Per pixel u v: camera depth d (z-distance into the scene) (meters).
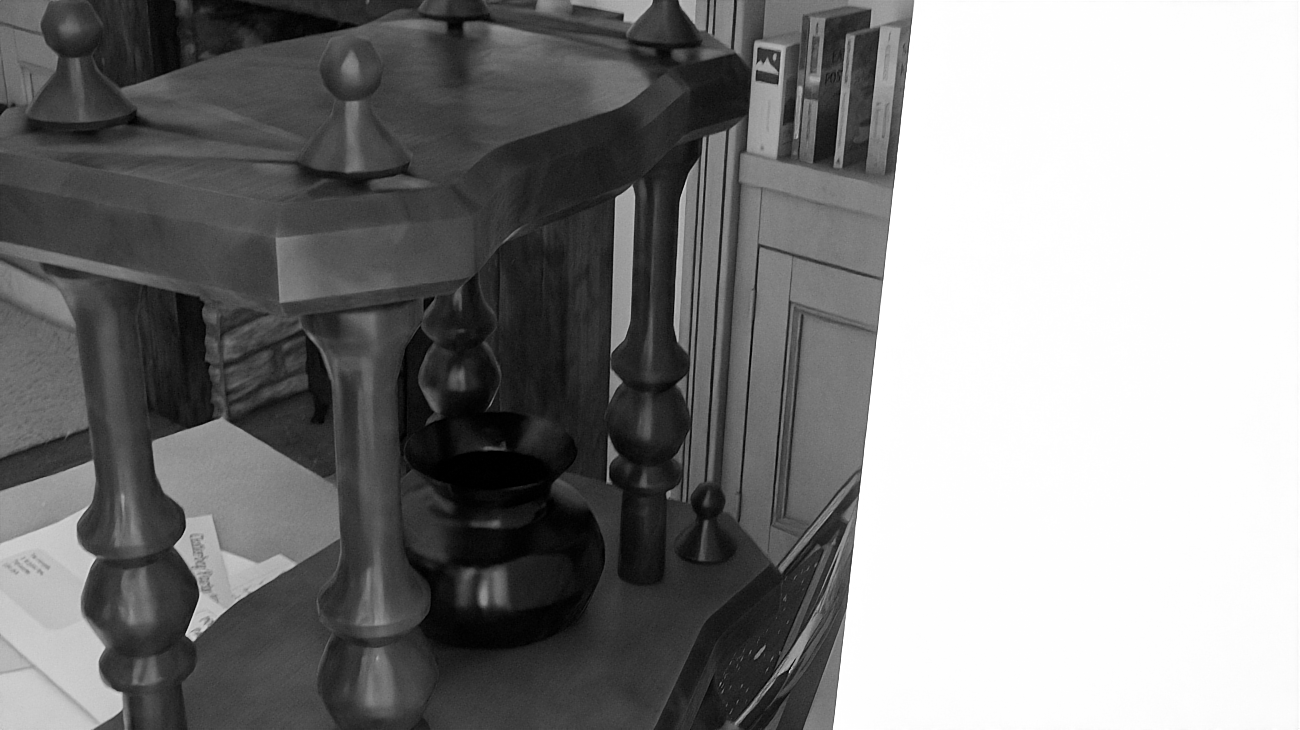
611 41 0.630
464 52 0.595
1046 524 0.274
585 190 0.496
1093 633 0.275
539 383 2.403
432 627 0.653
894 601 0.303
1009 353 0.268
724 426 2.359
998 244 0.263
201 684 0.635
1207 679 0.262
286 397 3.313
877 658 0.310
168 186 0.407
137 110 0.483
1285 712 0.255
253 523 0.987
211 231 0.398
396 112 0.495
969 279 0.269
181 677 0.545
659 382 0.673
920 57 0.262
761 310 2.238
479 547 0.645
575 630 0.686
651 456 0.690
